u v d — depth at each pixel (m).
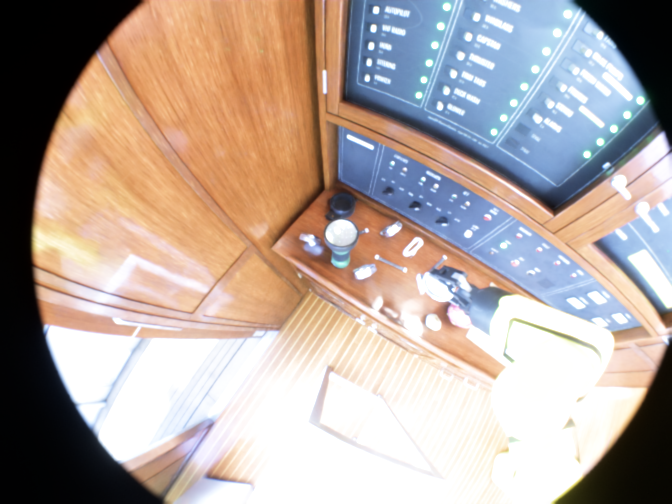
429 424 1.114
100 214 0.177
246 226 0.502
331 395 1.162
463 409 1.164
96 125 0.126
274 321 1.122
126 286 0.255
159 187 0.249
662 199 0.149
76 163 0.122
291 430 0.793
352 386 1.089
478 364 0.523
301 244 0.639
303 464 0.361
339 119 0.446
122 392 0.896
